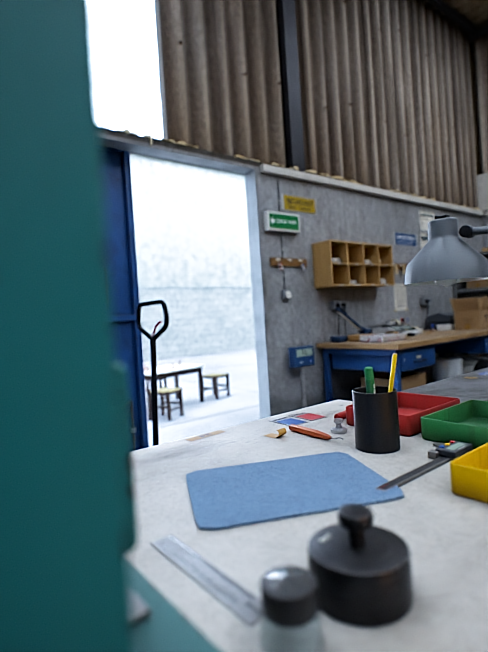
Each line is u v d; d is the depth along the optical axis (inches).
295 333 134.18
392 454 28.21
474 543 17.12
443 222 31.16
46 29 6.38
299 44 143.82
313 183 141.57
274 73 135.22
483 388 48.10
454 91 208.13
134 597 12.18
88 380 6.57
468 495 21.00
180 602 14.67
